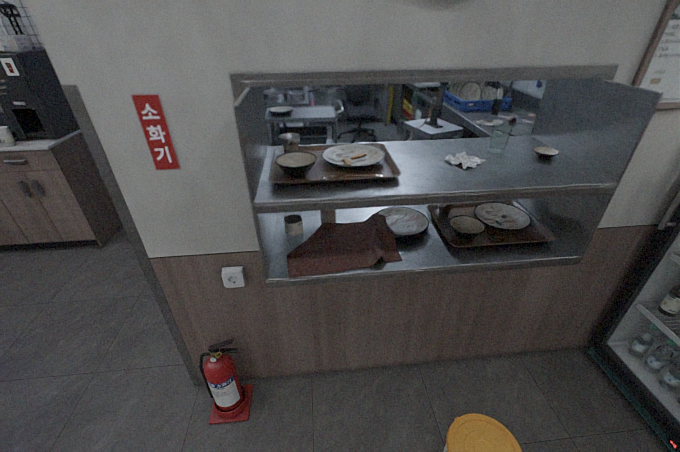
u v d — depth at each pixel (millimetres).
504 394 1731
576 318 1812
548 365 1871
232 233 1288
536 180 1079
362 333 1694
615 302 1671
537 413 1649
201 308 1485
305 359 1761
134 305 2272
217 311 1505
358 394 1736
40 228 2656
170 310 1470
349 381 1797
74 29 889
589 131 1152
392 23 958
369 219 1413
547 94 1343
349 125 5832
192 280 1394
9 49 2203
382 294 1556
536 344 1906
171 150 1087
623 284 1697
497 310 1706
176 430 1591
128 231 1235
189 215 1226
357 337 1707
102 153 1071
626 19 1017
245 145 882
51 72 2396
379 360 1834
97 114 1008
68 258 2712
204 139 1082
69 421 1629
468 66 1044
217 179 1161
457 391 1746
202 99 1016
